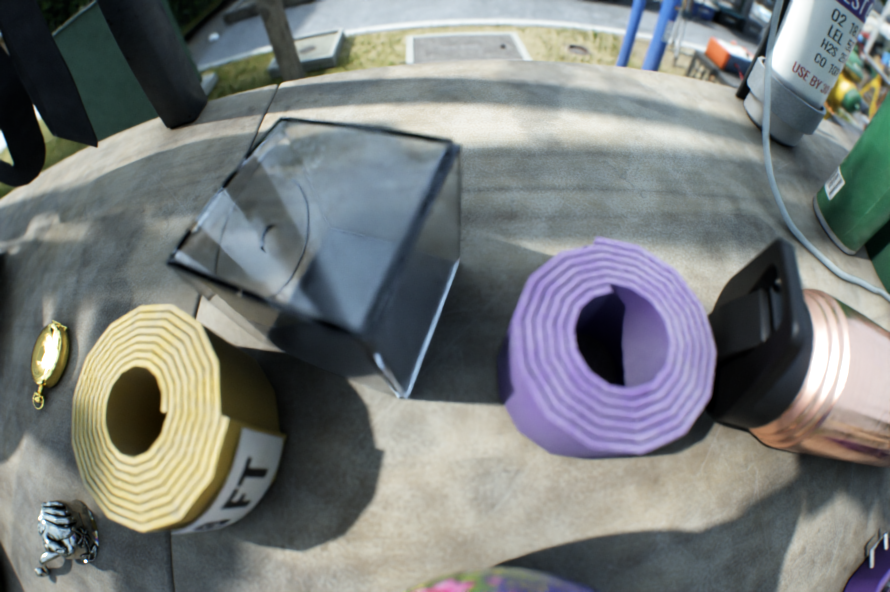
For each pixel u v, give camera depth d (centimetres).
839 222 16.8
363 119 24.7
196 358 11.1
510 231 19.1
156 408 13.1
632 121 24.0
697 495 11.9
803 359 8.2
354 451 14.0
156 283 18.6
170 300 18.0
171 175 23.6
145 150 26.2
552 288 11.9
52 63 11.5
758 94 22.2
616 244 12.7
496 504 12.7
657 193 20.2
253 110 26.9
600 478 12.9
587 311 13.0
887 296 15.1
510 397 13.0
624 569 10.8
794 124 20.3
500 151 22.3
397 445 14.1
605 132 23.2
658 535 11.4
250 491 11.4
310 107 26.1
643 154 22.1
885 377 6.5
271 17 120.8
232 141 24.8
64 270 19.9
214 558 11.4
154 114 132.7
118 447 9.6
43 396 14.4
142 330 11.7
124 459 9.2
